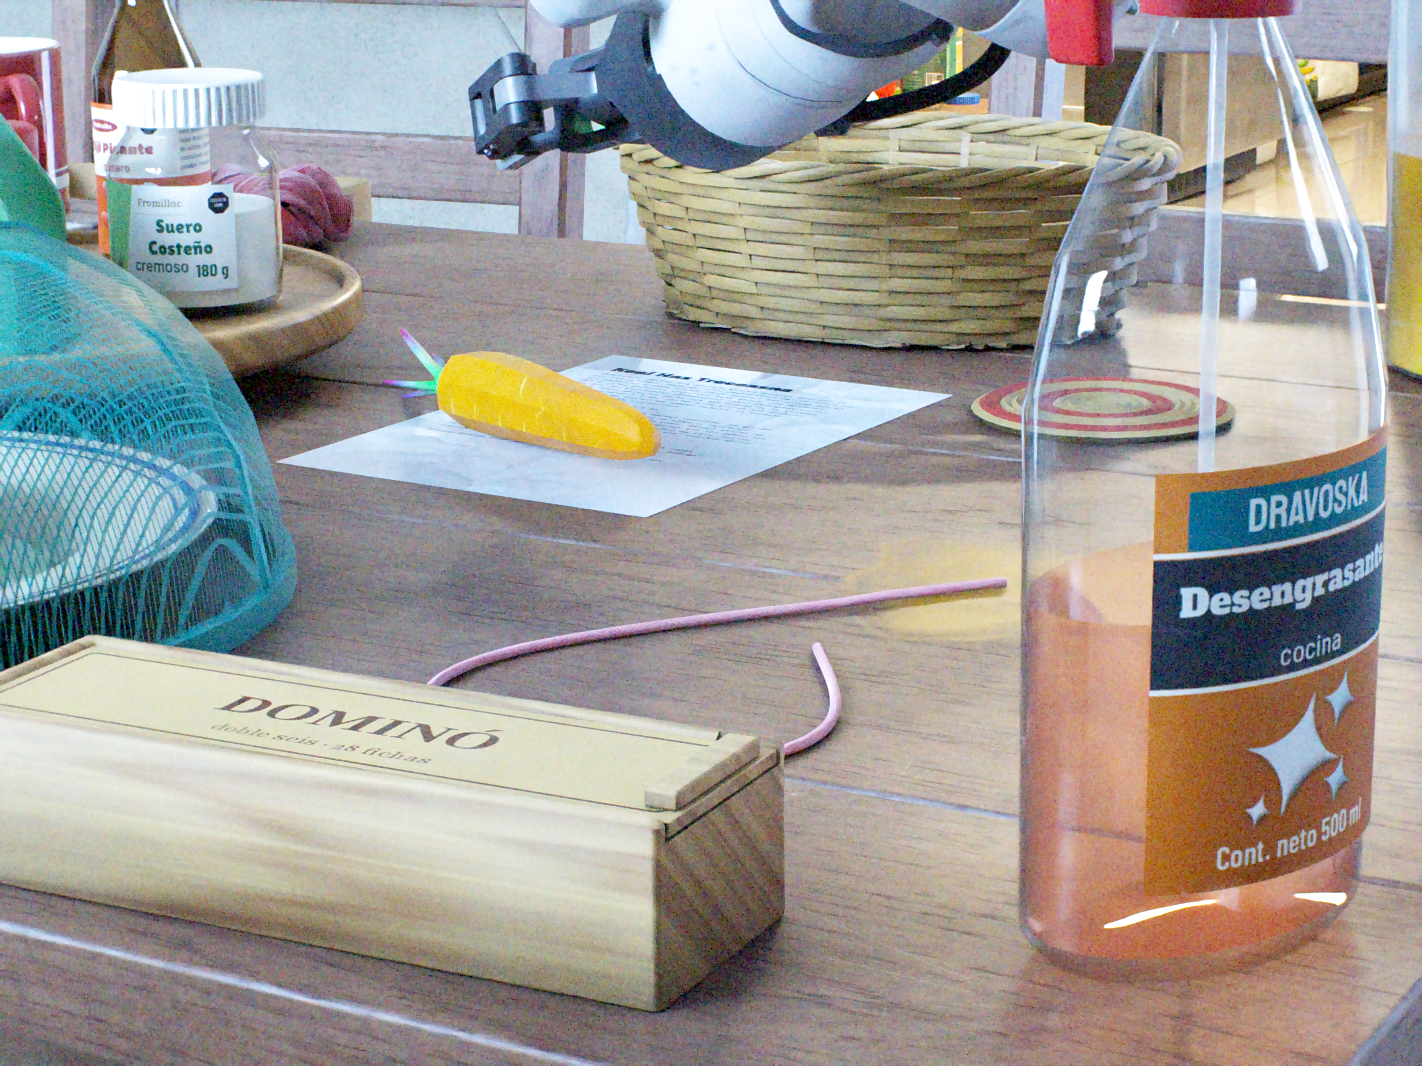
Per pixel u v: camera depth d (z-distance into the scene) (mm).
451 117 3847
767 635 904
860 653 886
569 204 1988
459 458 1121
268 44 3961
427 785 656
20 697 721
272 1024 660
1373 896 701
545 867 646
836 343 1310
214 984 666
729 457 1118
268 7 3947
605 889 640
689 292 1350
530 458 1120
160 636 870
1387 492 1060
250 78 1216
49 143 1623
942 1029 633
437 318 1382
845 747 806
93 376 1136
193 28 4014
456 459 1119
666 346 1316
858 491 1069
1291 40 1661
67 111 2121
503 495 1067
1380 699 840
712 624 916
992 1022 636
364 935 672
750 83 1004
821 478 1088
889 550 992
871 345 1302
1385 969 661
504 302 1417
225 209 1210
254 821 678
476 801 650
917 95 1048
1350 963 664
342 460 1120
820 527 1023
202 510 889
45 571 911
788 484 1080
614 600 941
